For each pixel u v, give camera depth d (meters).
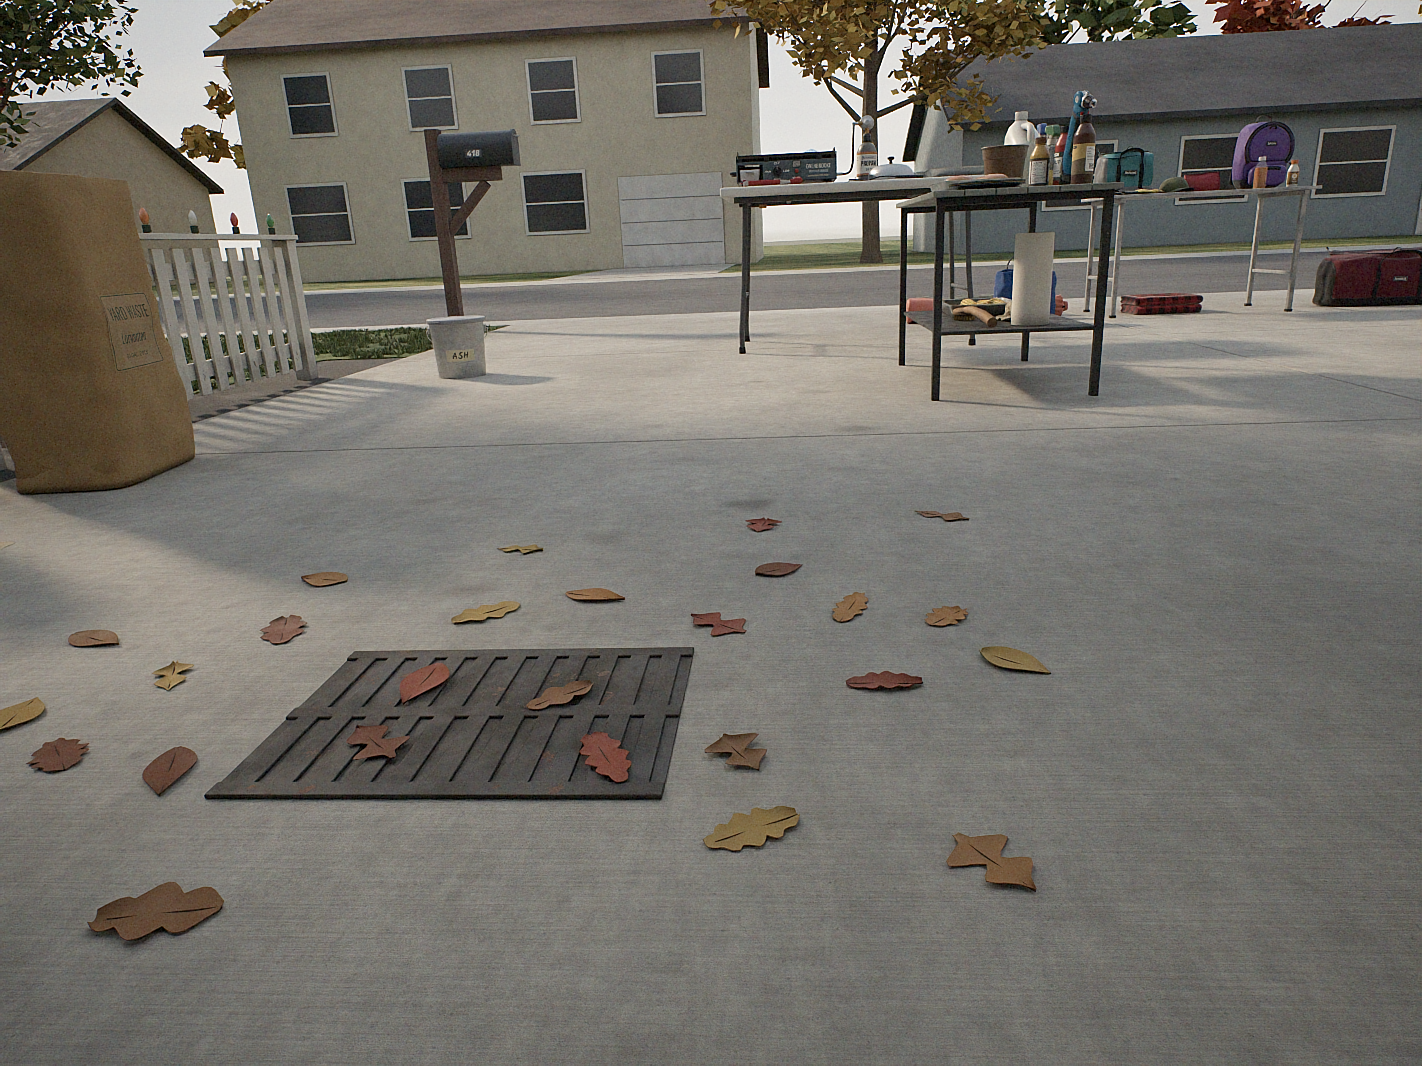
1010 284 4.940
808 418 2.692
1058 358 3.701
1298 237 5.021
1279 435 2.216
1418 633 1.141
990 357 3.821
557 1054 0.599
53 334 2.088
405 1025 0.627
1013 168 3.178
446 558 1.591
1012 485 1.887
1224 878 0.731
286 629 1.306
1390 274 5.157
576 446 2.452
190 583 1.524
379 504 1.961
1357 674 1.046
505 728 1.001
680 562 1.518
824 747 0.946
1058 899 0.717
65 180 2.062
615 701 1.050
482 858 0.796
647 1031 0.613
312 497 2.045
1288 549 1.451
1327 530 1.530
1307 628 1.169
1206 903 0.705
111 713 1.088
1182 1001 0.617
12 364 2.098
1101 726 0.962
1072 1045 0.588
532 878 0.768
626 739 0.975
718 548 1.579
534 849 0.805
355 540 1.717
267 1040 0.619
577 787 0.885
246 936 0.716
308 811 0.876
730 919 0.711
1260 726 0.948
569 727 0.997
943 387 3.128
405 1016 0.634
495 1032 0.618
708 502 1.863
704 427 2.629
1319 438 2.168
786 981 0.649
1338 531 1.523
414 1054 0.603
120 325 2.204
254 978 0.674
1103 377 3.185
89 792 0.925
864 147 4.432
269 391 3.872
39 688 1.162
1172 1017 0.605
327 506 1.964
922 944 0.677
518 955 0.684
